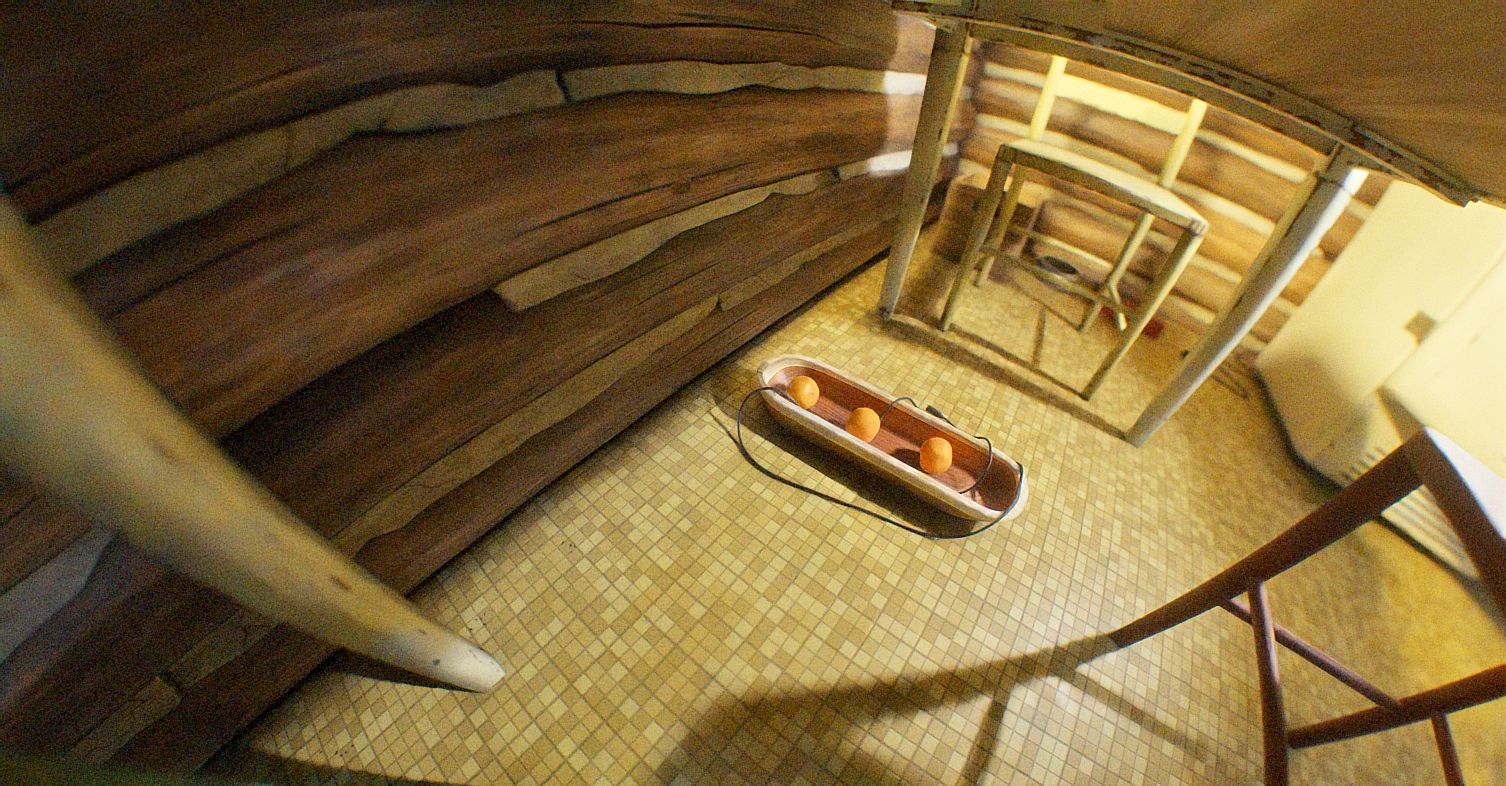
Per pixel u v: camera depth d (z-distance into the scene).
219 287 0.177
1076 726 0.390
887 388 0.813
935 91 0.628
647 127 0.407
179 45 0.102
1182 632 0.461
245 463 0.245
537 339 0.442
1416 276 0.437
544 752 0.362
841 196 0.843
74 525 0.131
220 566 0.138
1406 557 0.505
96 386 0.076
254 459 0.250
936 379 0.844
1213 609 0.481
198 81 0.121
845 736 0.398
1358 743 0.290
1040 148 0.747
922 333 0.965
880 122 0.784
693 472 0.645
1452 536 0.420
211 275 0.170
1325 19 0.088
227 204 0.172
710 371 0.817
